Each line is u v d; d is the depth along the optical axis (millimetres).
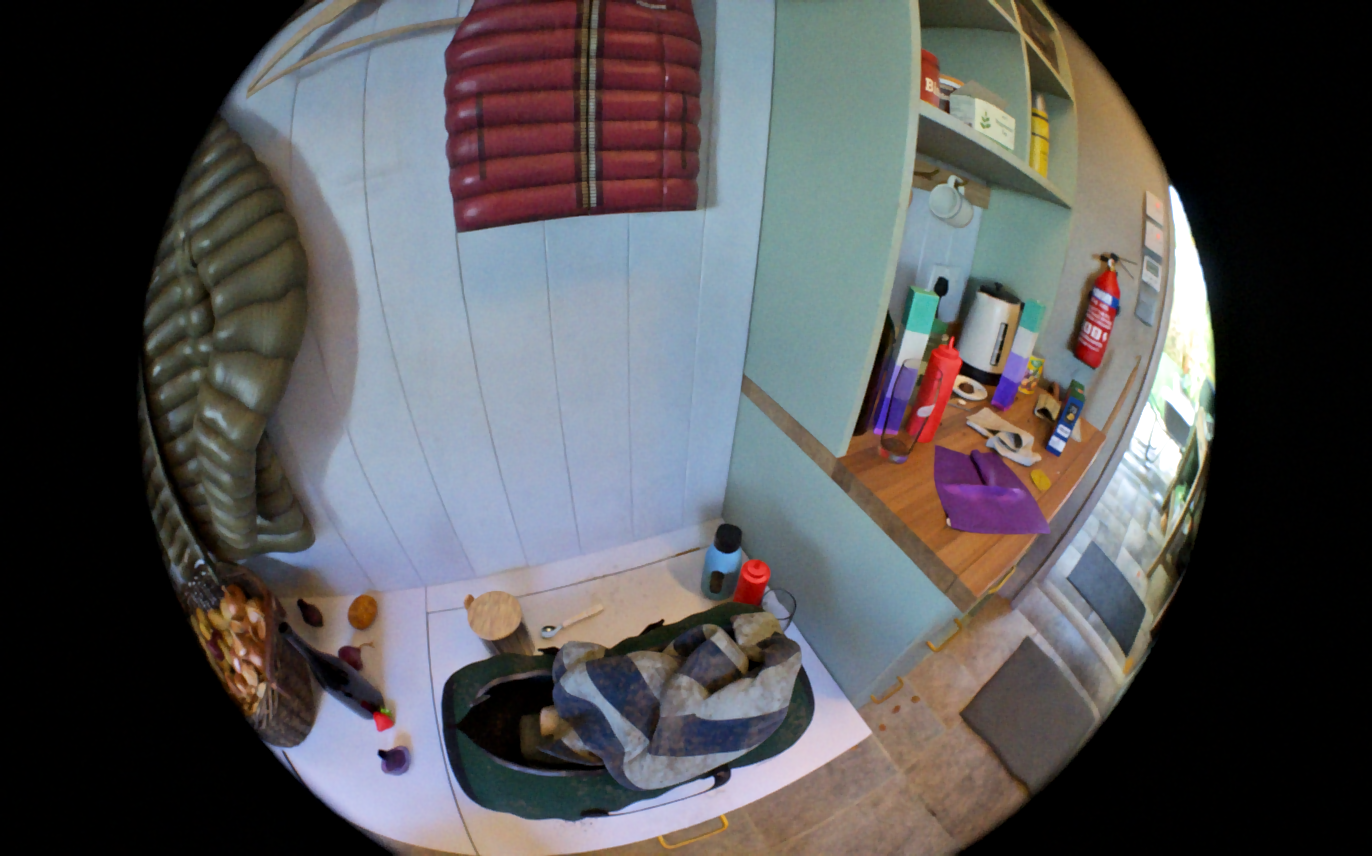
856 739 543
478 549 797
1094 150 629
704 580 825
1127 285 684
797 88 517
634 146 474
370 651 612
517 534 819
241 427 341
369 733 447
